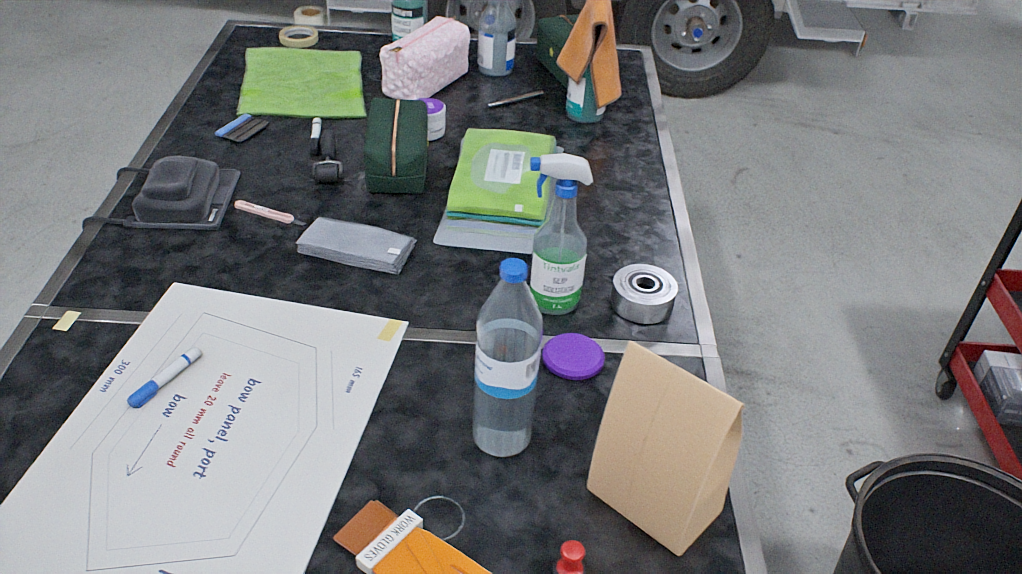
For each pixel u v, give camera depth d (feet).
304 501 3.876
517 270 3.540
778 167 11.512
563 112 6.773
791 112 12.720
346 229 5.310
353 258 5.141
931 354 8.853
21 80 12.264
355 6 11.846
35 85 12.175
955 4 12.958
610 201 5.855
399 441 4.179
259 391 4.366
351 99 6.717
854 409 8.207
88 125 11.427
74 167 10.655
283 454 4.071
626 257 5.388
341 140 6.280
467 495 3.959
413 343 4.703
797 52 14.347
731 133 12.149
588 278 5.210
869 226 10.562
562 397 4.455
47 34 13.425
